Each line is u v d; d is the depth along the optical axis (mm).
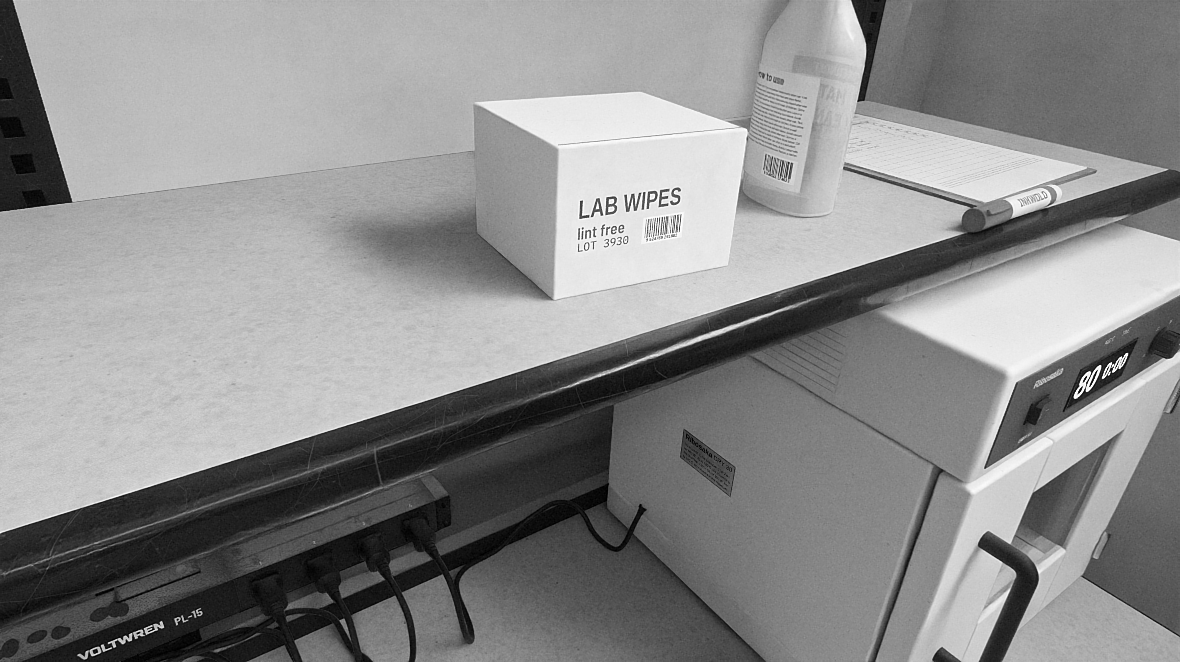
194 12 664
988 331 560
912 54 1288
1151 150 1096
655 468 888
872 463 622
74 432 311
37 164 532
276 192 587
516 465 1145
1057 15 1152
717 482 797
